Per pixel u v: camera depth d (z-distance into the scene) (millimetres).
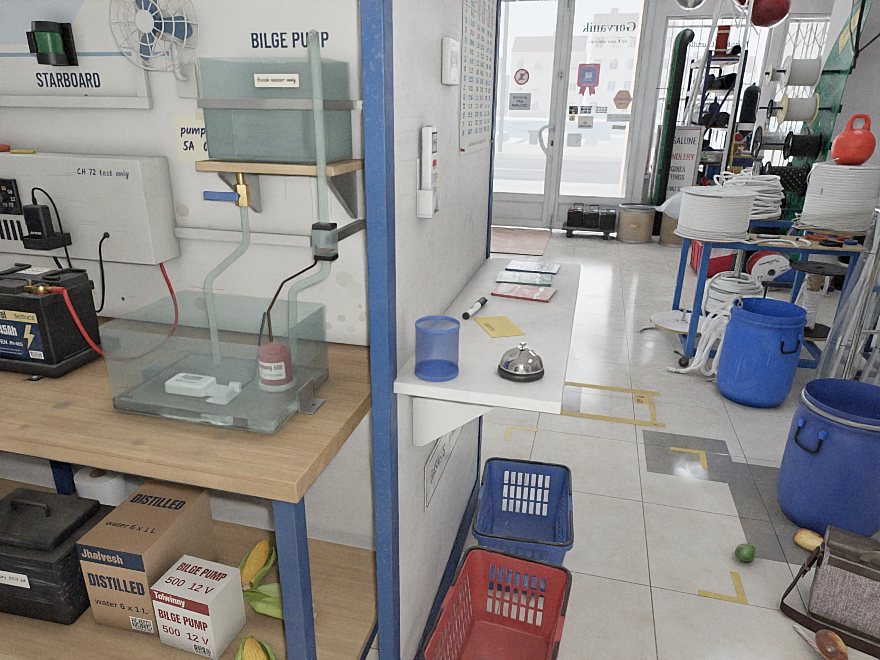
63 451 1050
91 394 1215
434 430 1250
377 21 853
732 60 6603
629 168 6862
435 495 1558
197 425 1104
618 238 6798
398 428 1160
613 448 2675
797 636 1734
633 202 6959
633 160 6817
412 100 1037
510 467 2150
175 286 1550
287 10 1243
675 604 1840
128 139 1438
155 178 1396
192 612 1387
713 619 1788
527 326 1356
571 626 1758
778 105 4986
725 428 2854
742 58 6539
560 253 6185
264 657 1382
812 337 3523
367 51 870
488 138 1762
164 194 1430
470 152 1546
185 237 1473
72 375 1298
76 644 1460
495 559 1708
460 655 1639
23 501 1525
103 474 1759
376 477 1130
